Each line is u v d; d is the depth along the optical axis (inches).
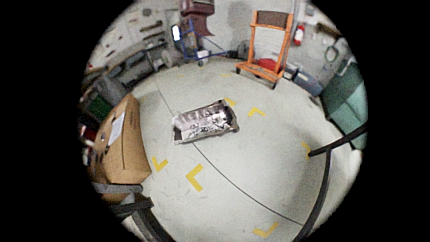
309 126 20.05
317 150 11.27
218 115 23.94
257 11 13.63
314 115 23.06
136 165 10.06
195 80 38.99
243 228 6.44
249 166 15.49
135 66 50.69
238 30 46.93
